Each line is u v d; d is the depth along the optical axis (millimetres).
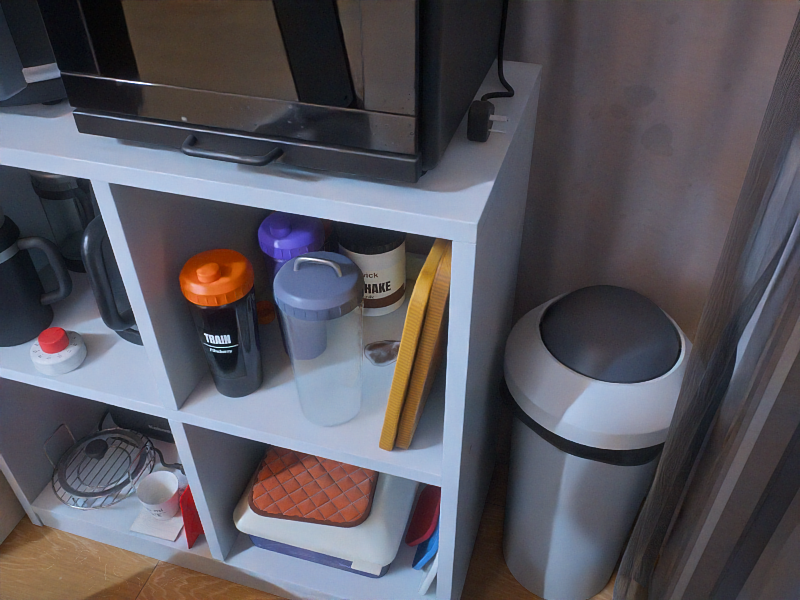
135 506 1268
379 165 637
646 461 918
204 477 1059
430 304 721
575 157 979
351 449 899
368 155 634
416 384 800
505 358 971
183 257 892
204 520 1116
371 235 1026
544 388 902
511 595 1206
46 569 1250
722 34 829
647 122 923
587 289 956
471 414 852
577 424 877
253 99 633
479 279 701
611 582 1223
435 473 870
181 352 929
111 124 699
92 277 914
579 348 886
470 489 1015
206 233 935
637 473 968
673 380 882
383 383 985
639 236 1040
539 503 1049
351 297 798
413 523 1230
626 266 1076
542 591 1187
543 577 1159
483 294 752
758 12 817
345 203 654
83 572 1245
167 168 703
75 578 1237
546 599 1201
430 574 1076
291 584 1159
